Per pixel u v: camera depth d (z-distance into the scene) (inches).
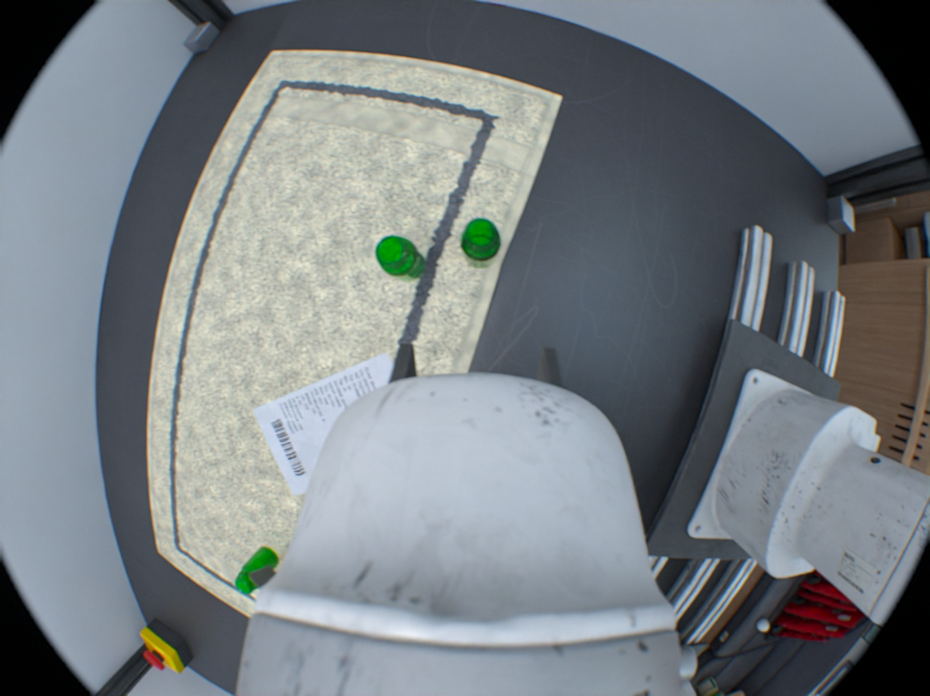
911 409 10.55
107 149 6.99
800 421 5.67
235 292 9.06
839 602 14.72
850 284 21.24
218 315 9.15
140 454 10.04
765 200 8.17
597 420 2.87
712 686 24.32
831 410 5.04
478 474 2.19
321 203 8.73
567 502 2.09
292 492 9.48
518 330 8.97
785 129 7.29
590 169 8.49
